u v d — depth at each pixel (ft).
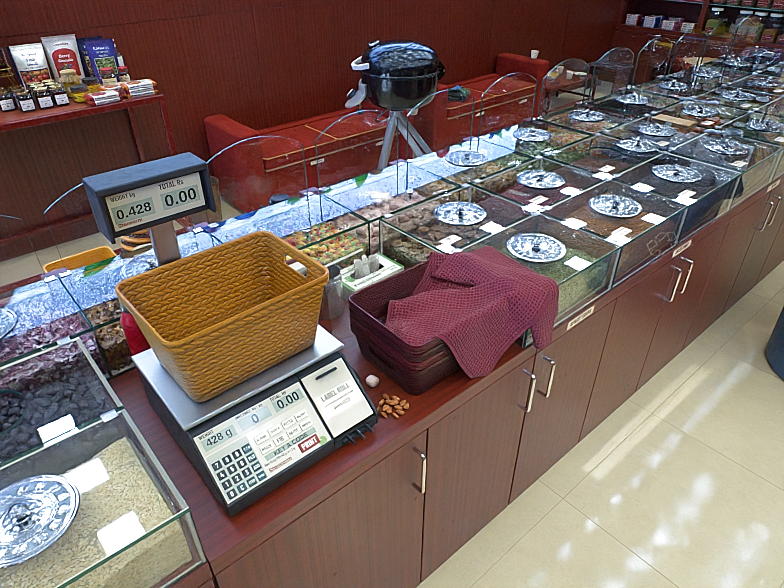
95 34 10.434
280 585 3.815
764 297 9.843
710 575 5.728
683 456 6.981
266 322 3.535
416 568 5.230
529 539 6.069
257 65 12.749
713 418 7.502
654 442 7.168
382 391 4.369
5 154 10.305
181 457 3.848
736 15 19.287
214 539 3.342
